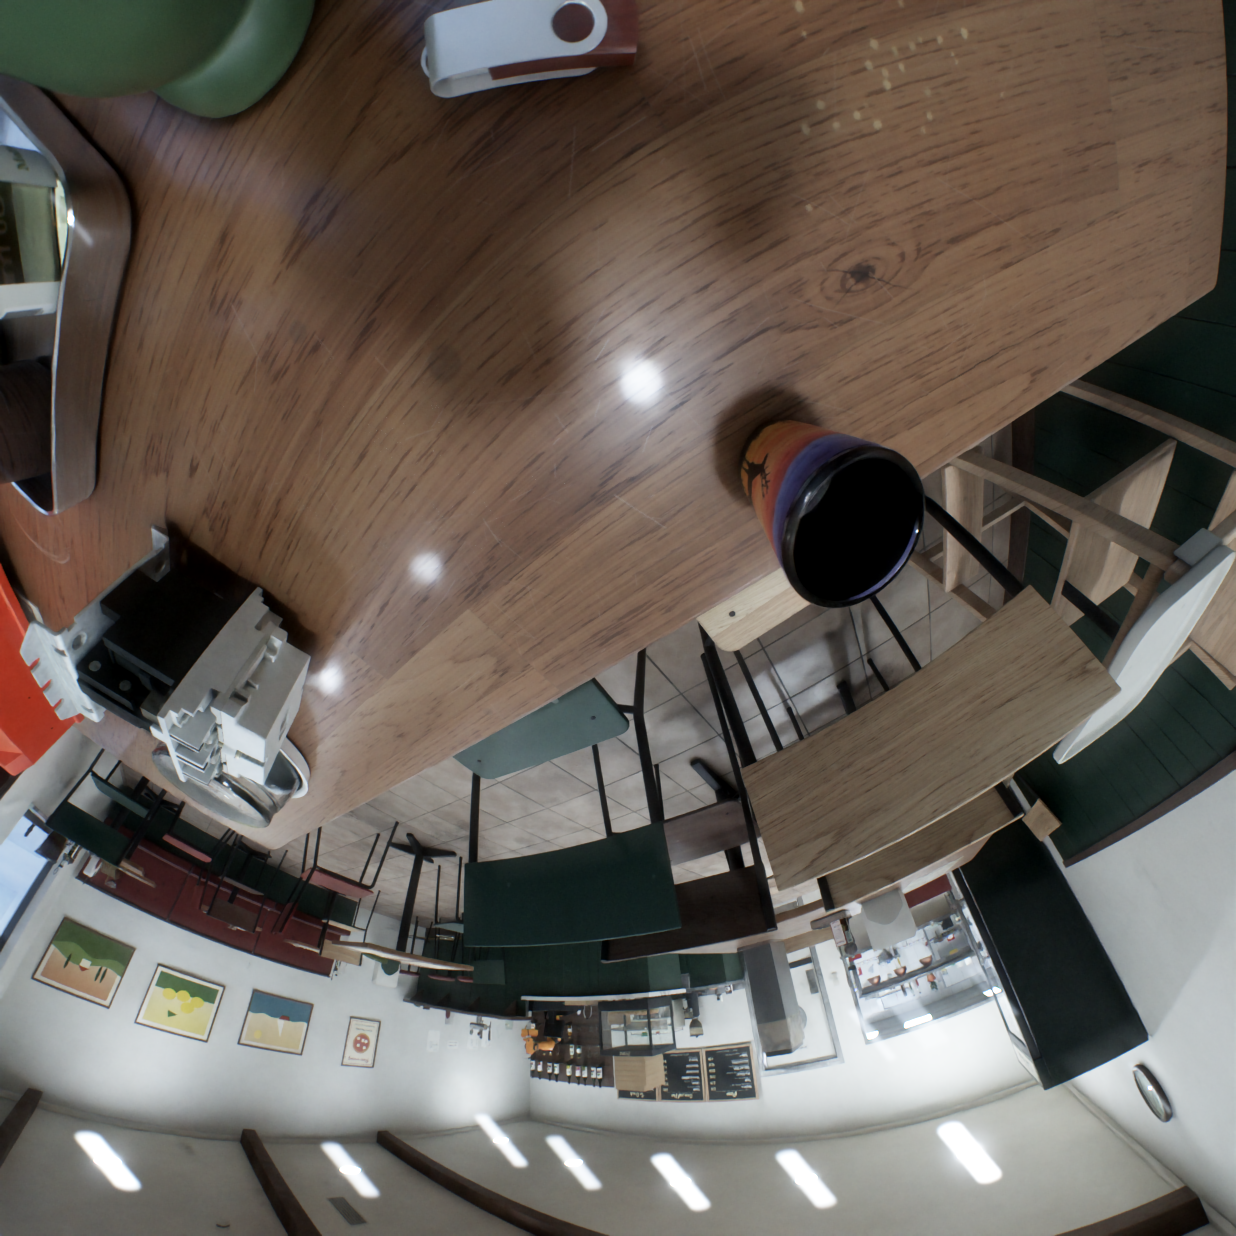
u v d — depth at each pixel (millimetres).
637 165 76
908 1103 1984
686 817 997
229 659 119
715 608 559
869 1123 2037
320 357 97
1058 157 54
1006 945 1224
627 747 1544
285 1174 1087
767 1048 965
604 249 92
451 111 60
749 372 119
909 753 375
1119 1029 614
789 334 110
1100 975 815
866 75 54
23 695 119
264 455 113
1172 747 514
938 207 77
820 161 74
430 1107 2834
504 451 130
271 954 2609
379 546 146
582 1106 3518
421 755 240
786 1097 2644
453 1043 3688
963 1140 1270
